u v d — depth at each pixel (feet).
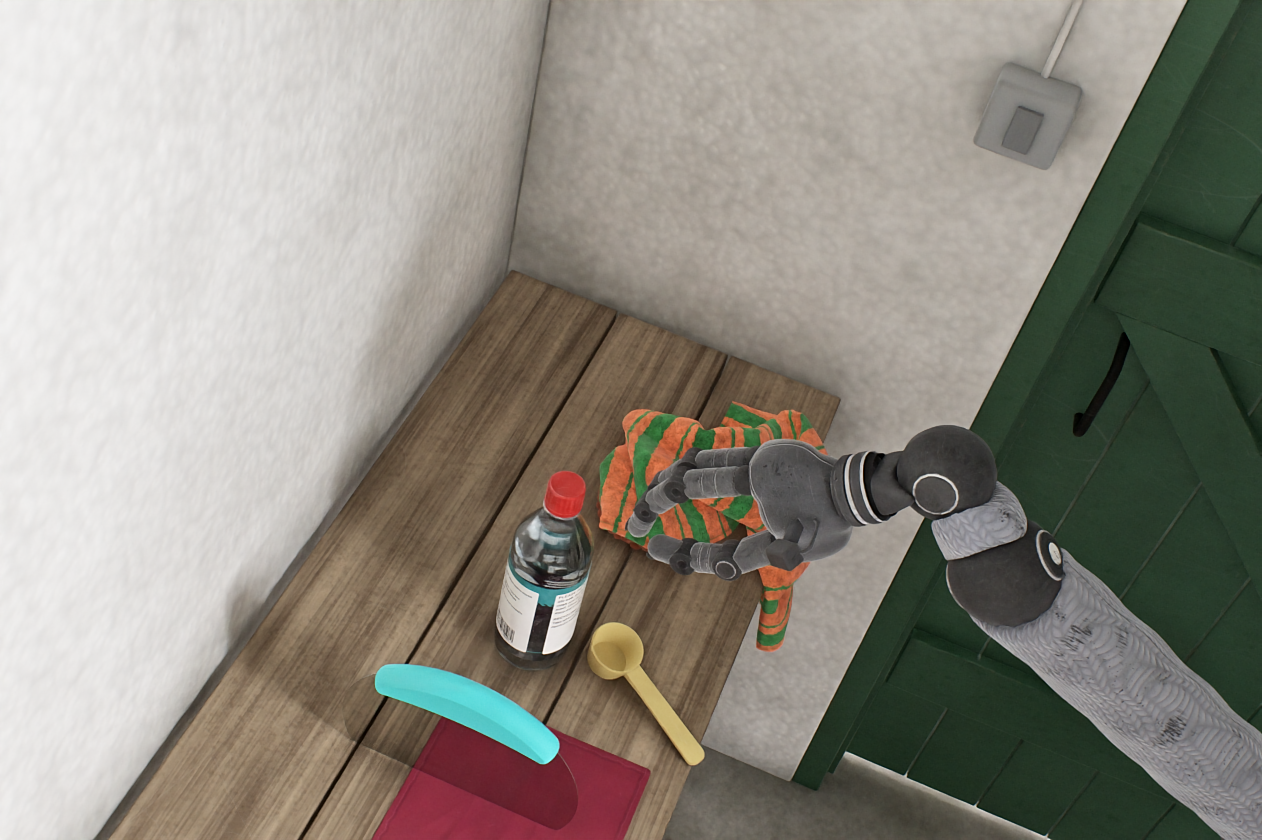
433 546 5.194
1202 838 7.489
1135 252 5.412
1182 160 5.205
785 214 5.613
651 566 5.301
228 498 4.281
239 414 4.113
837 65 5.139
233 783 4.478
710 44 5.259
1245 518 6.019
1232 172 5.169
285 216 3.885
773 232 5.686
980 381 5.798
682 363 6.021
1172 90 4.798
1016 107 4.854
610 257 6.049
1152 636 4.115
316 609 4.938
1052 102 4.802
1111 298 5.571
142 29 2.882
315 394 4.642
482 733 4.248
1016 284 5.456
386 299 4.943
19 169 2.675
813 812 7.873
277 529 4.798
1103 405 5.993
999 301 5.529
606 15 5.331
